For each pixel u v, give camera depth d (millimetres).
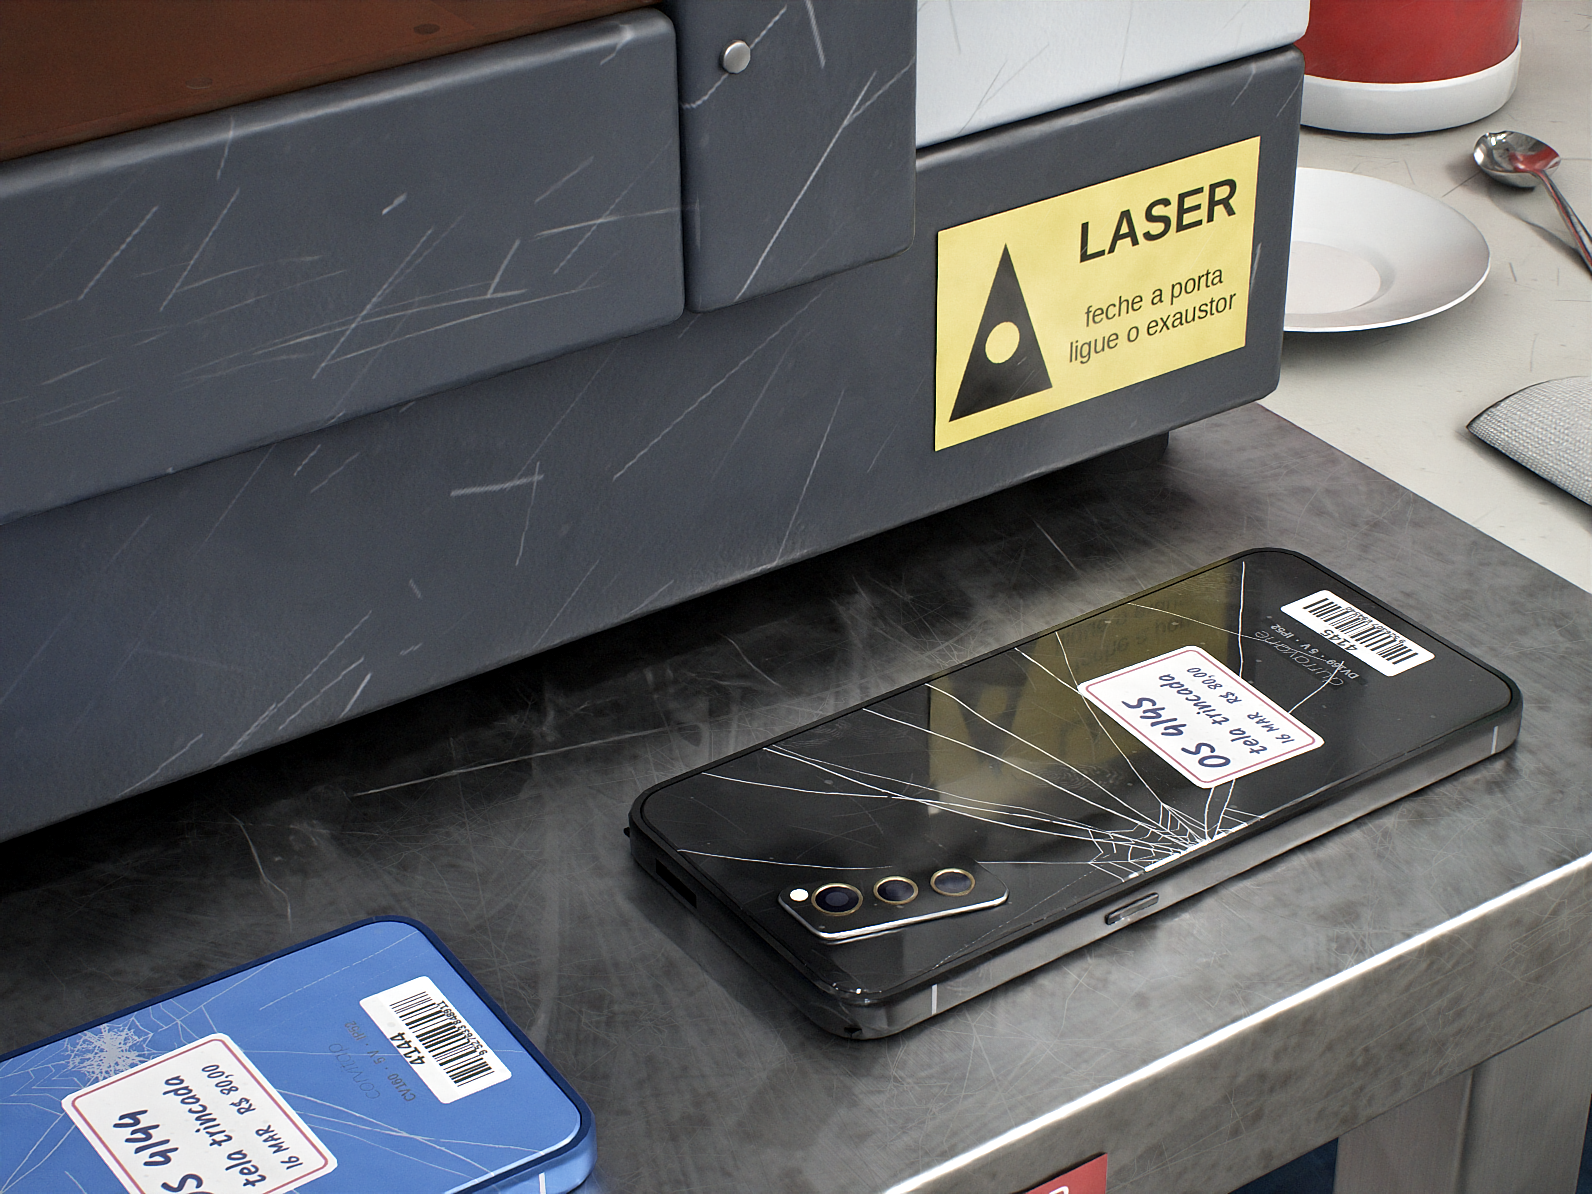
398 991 519
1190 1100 523
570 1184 487
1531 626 633
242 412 509
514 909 553
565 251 532
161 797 585
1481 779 585
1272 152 651
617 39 520
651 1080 512
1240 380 677
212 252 492
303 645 562
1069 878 544
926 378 622
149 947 545
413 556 568
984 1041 520
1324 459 696
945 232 607
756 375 596
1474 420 891
